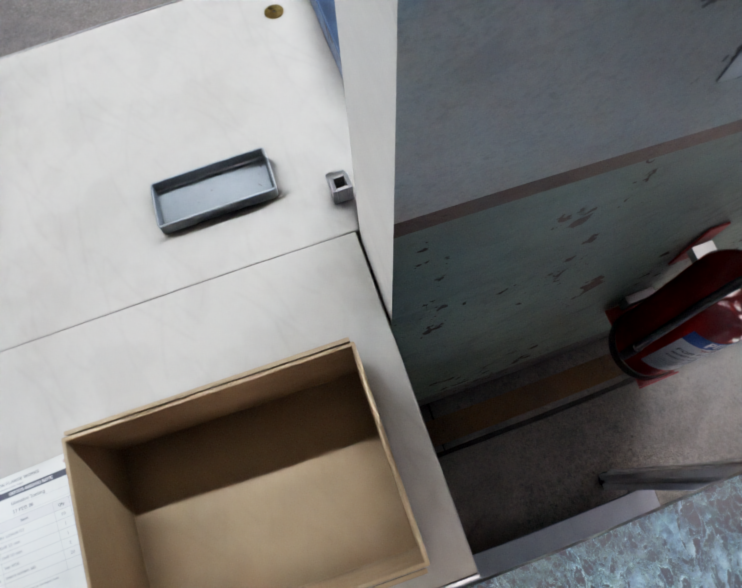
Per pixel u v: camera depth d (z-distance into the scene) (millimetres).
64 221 693
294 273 660
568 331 1228
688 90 357
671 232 714
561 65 287
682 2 265
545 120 337
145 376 623
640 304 999
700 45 309
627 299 1048
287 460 586
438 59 253
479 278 607
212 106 745
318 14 769
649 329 929
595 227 578
